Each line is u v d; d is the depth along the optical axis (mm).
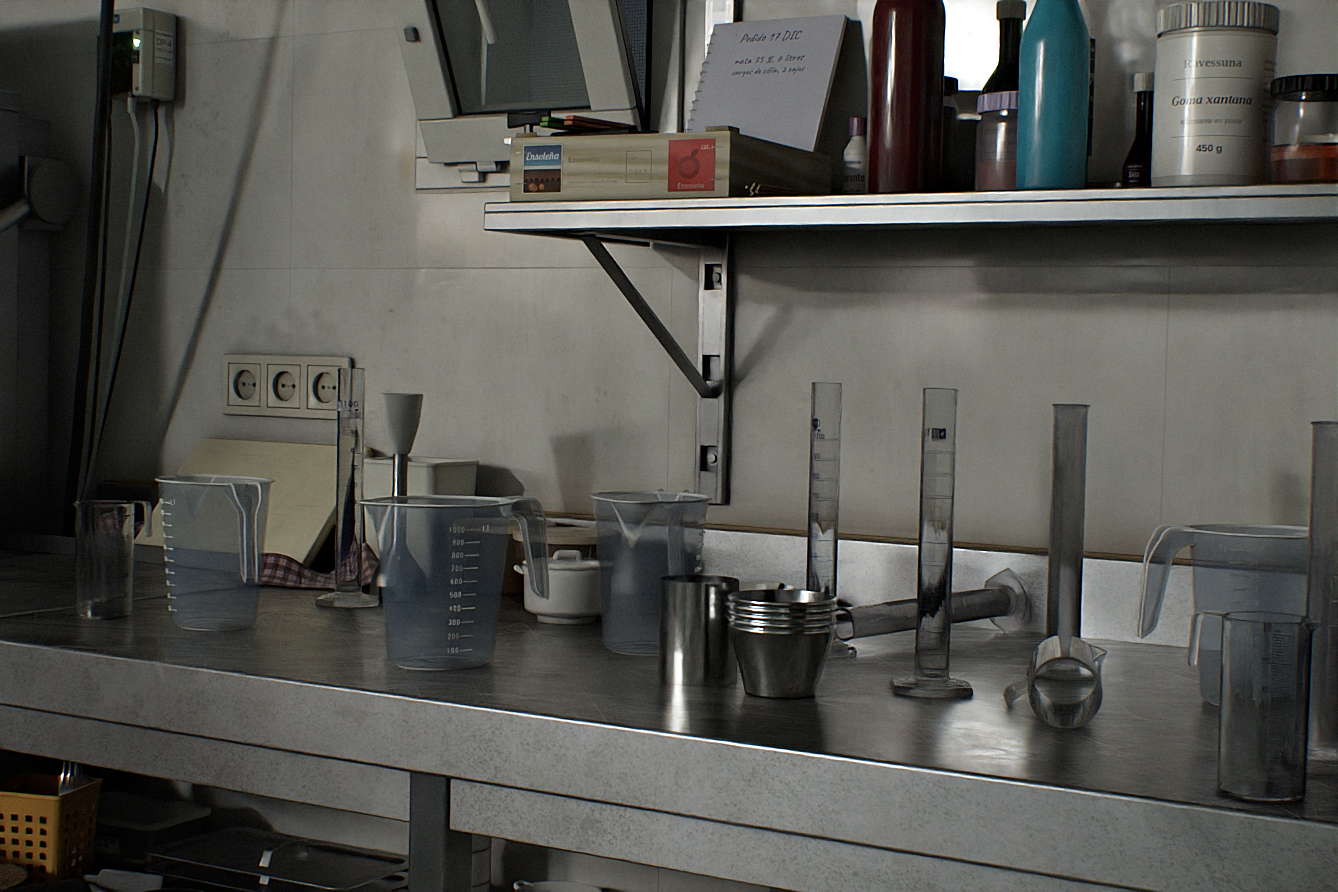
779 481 2313
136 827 2630
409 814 1696
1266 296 2016
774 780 1484
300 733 1726
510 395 2509
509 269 2504
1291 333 2005
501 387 2515
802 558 2273
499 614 2180
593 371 2443
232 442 2718
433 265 2566
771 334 2313
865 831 1447
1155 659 1960
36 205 2730
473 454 2541
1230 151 1743
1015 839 1386
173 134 2797
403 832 2620
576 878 2478
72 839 2526
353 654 1875
